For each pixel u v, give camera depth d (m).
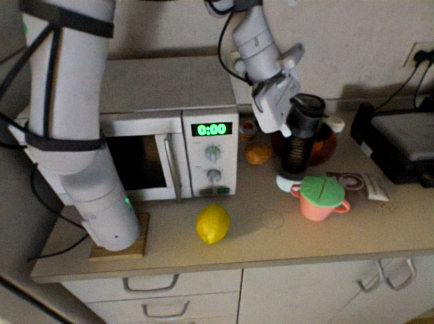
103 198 0.431
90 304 0.713
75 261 0.543
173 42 0.782
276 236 0.575
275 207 0.637
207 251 0.552
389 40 0.819
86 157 0.355
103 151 0.440
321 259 0.545
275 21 0.759
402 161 0.624
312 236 0.573
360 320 1.024
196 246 0.562
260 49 0.463
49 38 0.257
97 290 0.647
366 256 0.548
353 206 0.633
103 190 0.422
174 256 0.545
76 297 0.733
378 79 0.913
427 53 0.823
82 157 0.350
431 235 0.567
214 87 0.567
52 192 0.651
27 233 0.555
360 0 0.734
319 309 0.883
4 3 0.530
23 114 0.499
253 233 0.583
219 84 0.578
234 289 0.701
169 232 0.591
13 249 0.514
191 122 0.488
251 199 0.659
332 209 0.560
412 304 0.910
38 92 0.285
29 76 0.592
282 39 0.796
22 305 0.529
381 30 0.795
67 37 0.259
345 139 0.841
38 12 0.241
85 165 0.365
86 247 0.567
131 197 0.633
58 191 0.601
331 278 0.688
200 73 0.628
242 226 0.598
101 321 0.879
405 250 0.542
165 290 0.572
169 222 0.612
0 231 0.485
